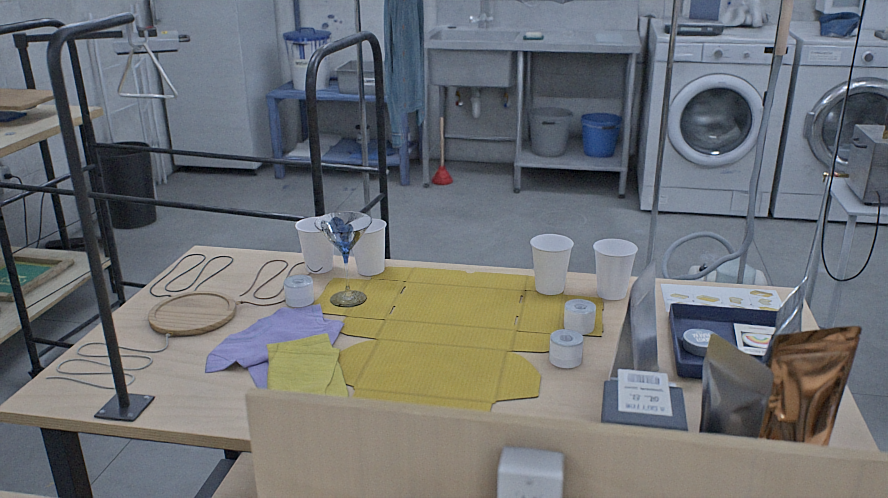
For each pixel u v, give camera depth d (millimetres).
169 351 1470
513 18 4990
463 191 4856
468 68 4609
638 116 5050
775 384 1090
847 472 842
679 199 4426
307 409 941
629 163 5237
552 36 4666
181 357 1450
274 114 4928
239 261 1840
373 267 1750
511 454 895
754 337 1477
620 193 4709
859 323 3303
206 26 4765
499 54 4541
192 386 1362
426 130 4777
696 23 4165
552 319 1567
